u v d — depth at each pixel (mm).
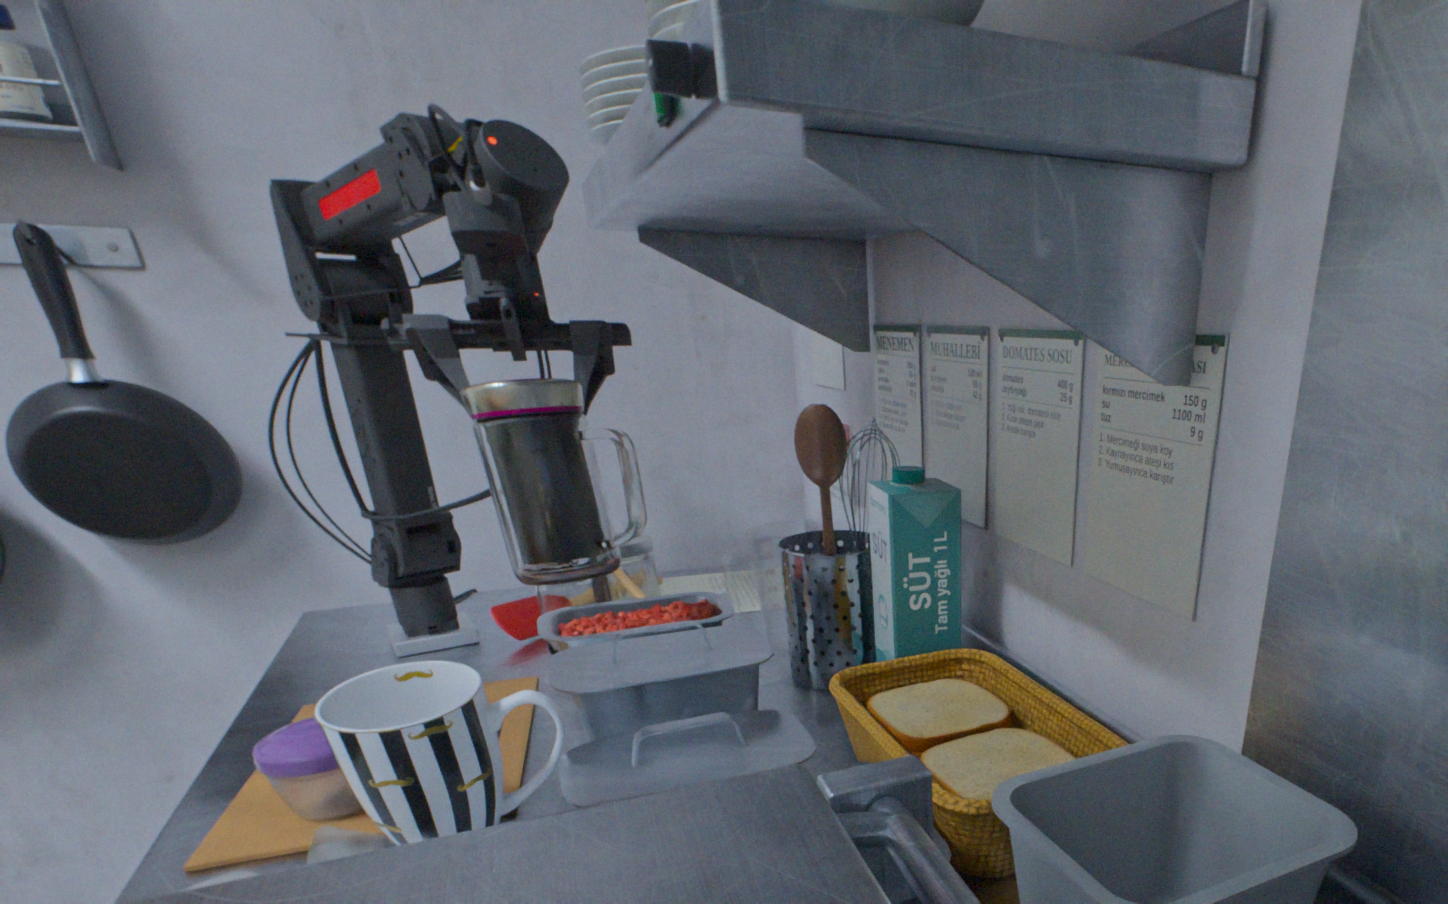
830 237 934
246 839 626
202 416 1000
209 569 1093
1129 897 561
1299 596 509
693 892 264
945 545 790
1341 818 458
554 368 1185
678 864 277
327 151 996
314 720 642
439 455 1162
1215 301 528
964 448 863
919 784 387
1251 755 573
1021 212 458
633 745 607
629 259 1177
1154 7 526
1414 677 450
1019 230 461
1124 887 555
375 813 577
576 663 695
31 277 886
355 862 276
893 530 764
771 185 571
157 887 580
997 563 854
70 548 1024
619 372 1225
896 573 782
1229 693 586
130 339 979
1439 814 453
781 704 867
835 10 358
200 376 1019
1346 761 502
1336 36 424
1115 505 656
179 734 1146
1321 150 443
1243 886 402
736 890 265
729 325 1268
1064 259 480
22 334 938
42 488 936
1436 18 376
